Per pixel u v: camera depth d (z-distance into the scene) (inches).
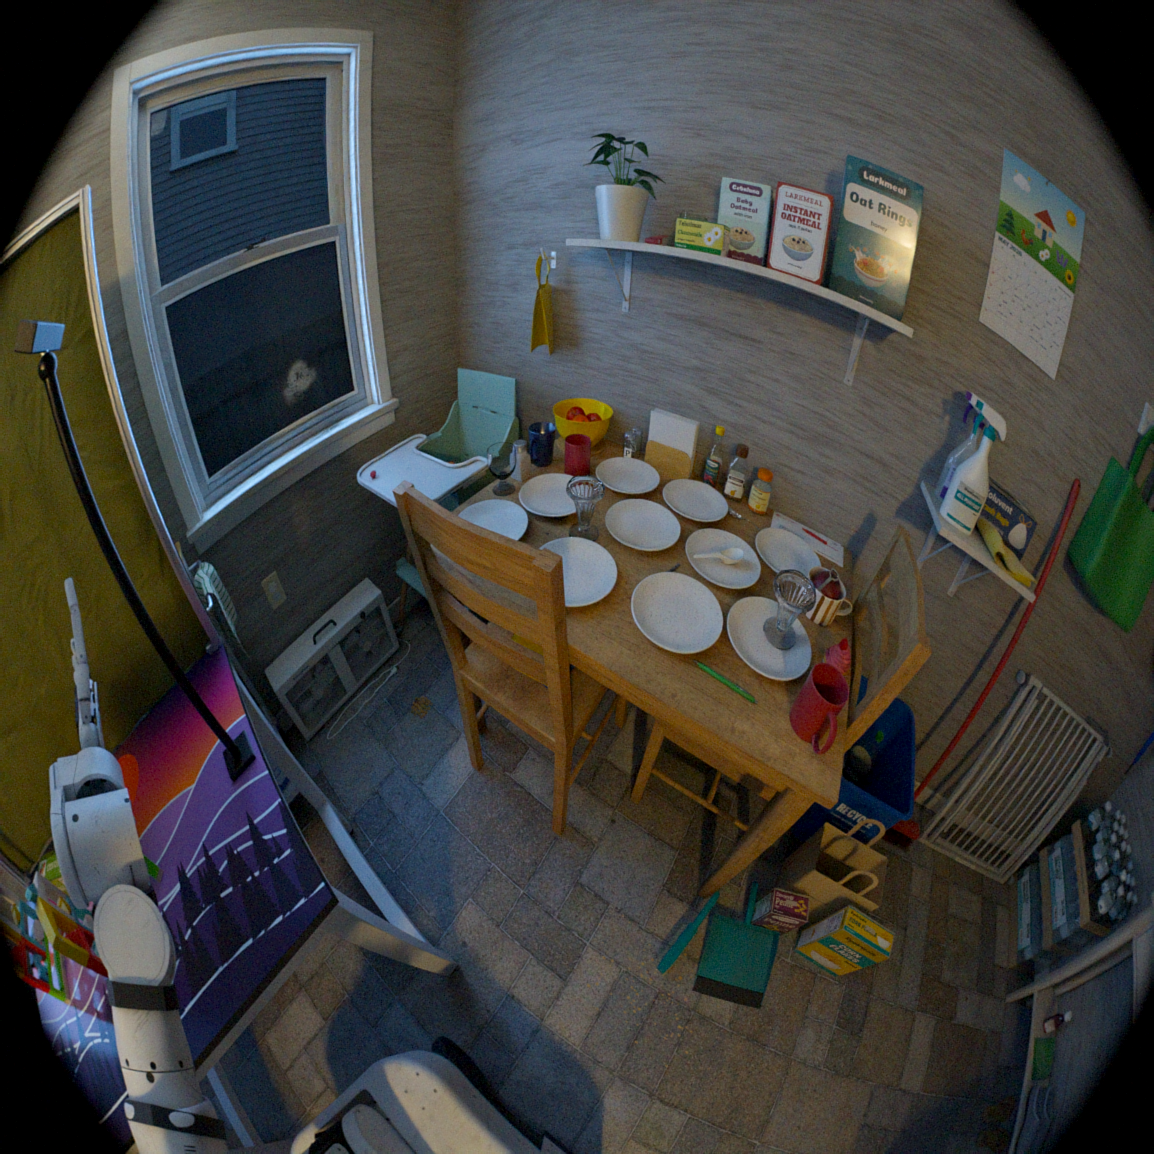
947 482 27.12
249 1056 19.42
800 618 32.11
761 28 16.59
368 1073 17.18
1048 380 16.49
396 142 33.39
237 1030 8.97
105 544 7.94
